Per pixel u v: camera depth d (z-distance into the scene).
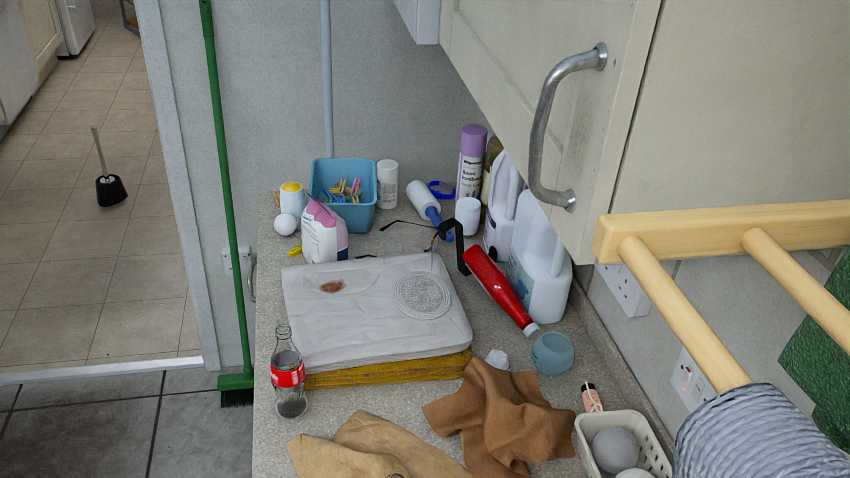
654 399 1.054
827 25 0.484
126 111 3.979
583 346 1.222
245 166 1.917
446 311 1.167
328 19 1.537
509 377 1.080
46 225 2.984
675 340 0.983
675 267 0.970
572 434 1.056
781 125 0.528
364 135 1.931
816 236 0.418
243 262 2.062
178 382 2.278
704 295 0.904
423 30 1.246
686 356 0.897
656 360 1.040
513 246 1.287
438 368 1.123
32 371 2.275
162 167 3.460
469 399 1.040
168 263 2.808
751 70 0.494
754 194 0.565
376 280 1.238
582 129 0.545
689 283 0.937
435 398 1.102
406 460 0.996
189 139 1.839
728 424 0.273
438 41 1.264
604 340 1.182
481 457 1.009
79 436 2.077
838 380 0.433
